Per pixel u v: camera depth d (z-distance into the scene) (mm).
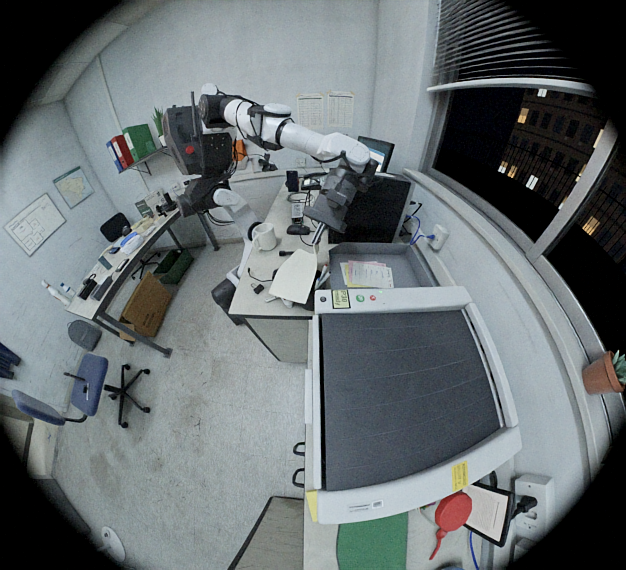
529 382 145
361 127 983
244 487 523
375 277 549
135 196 1252
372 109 847
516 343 200
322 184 395
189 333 1179
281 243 690
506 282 241
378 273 560
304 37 430
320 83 722
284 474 601
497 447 95
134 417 659
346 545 98
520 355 184
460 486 79
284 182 1263
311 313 476
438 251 508
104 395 680
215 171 586
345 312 274
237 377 983
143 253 846
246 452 674
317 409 182
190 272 1651
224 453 651
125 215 1411
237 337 1175
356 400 188
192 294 1446
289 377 996
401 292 289
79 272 875
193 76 537
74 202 671
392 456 136
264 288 538
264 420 814
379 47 427
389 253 622
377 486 110
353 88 738
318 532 127
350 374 211
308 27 366
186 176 1230
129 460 427
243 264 1144
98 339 1003
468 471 90
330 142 311
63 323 638
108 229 1164
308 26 359
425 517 115
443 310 284
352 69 618
